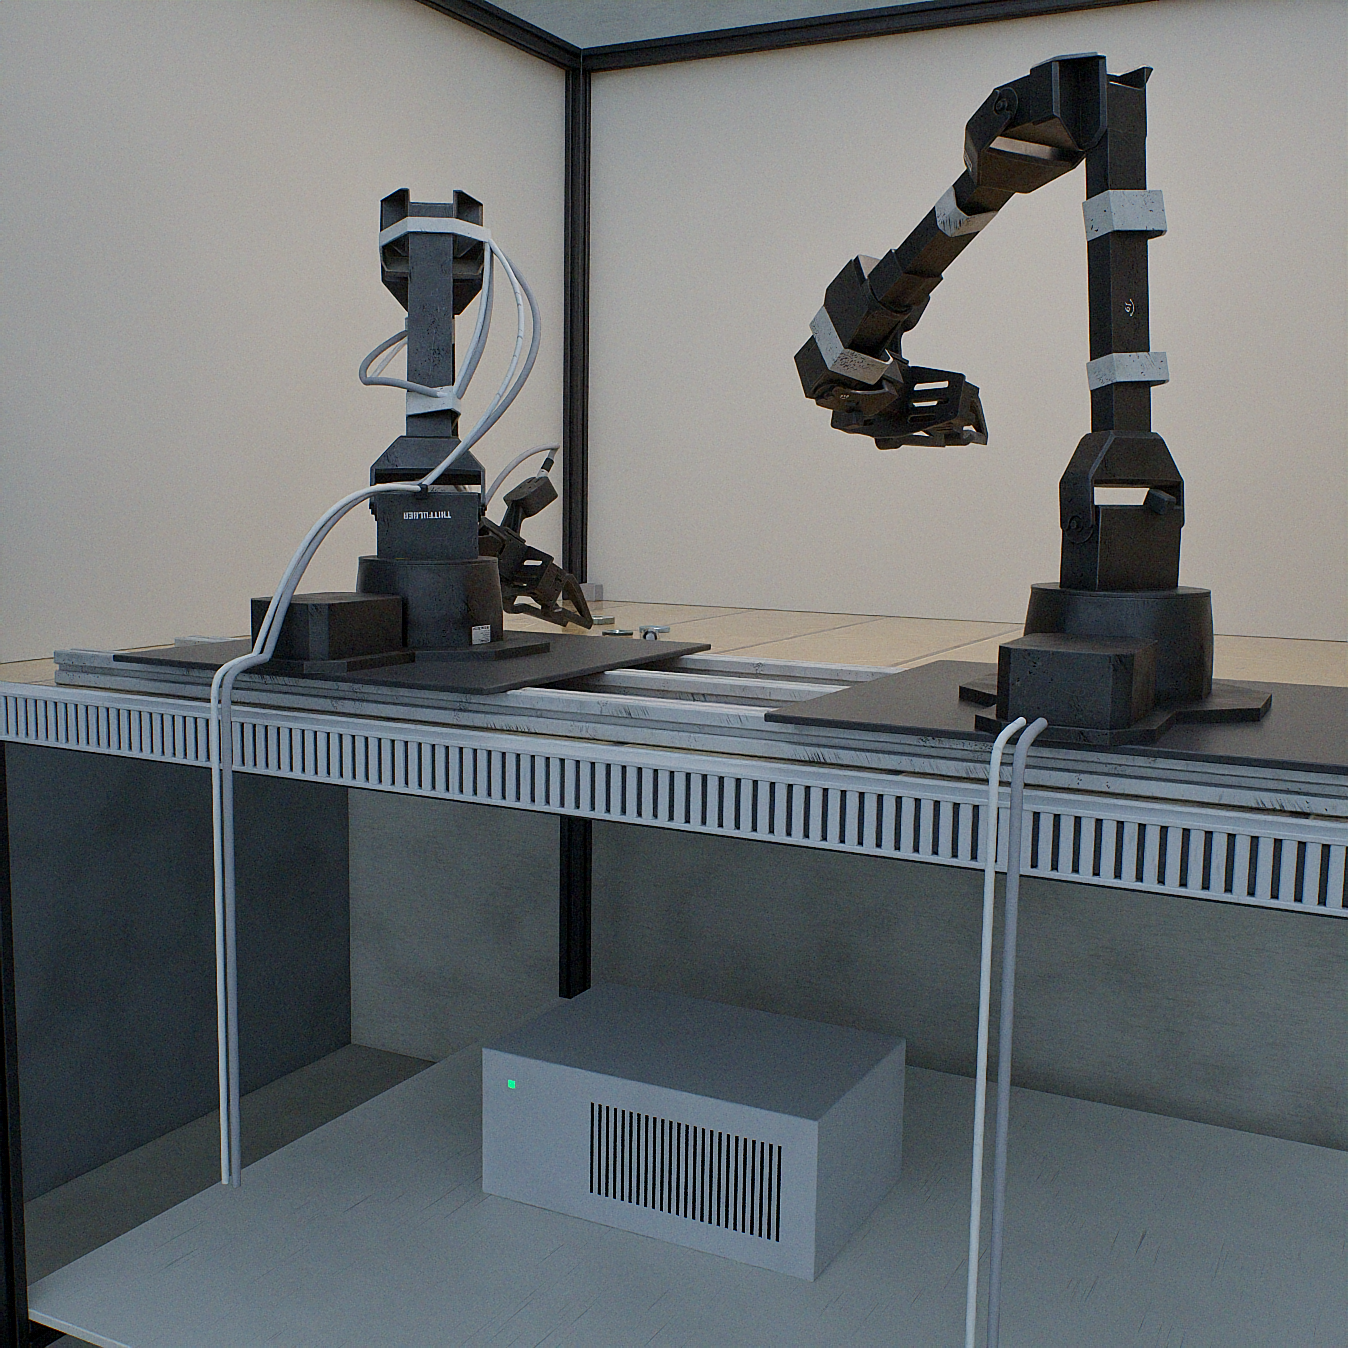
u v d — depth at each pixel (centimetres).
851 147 217.9
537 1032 184.3
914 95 212.9
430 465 135.6
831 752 103.2
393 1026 287.0
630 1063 174.9
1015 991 230.3
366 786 116.8
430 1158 190.3
